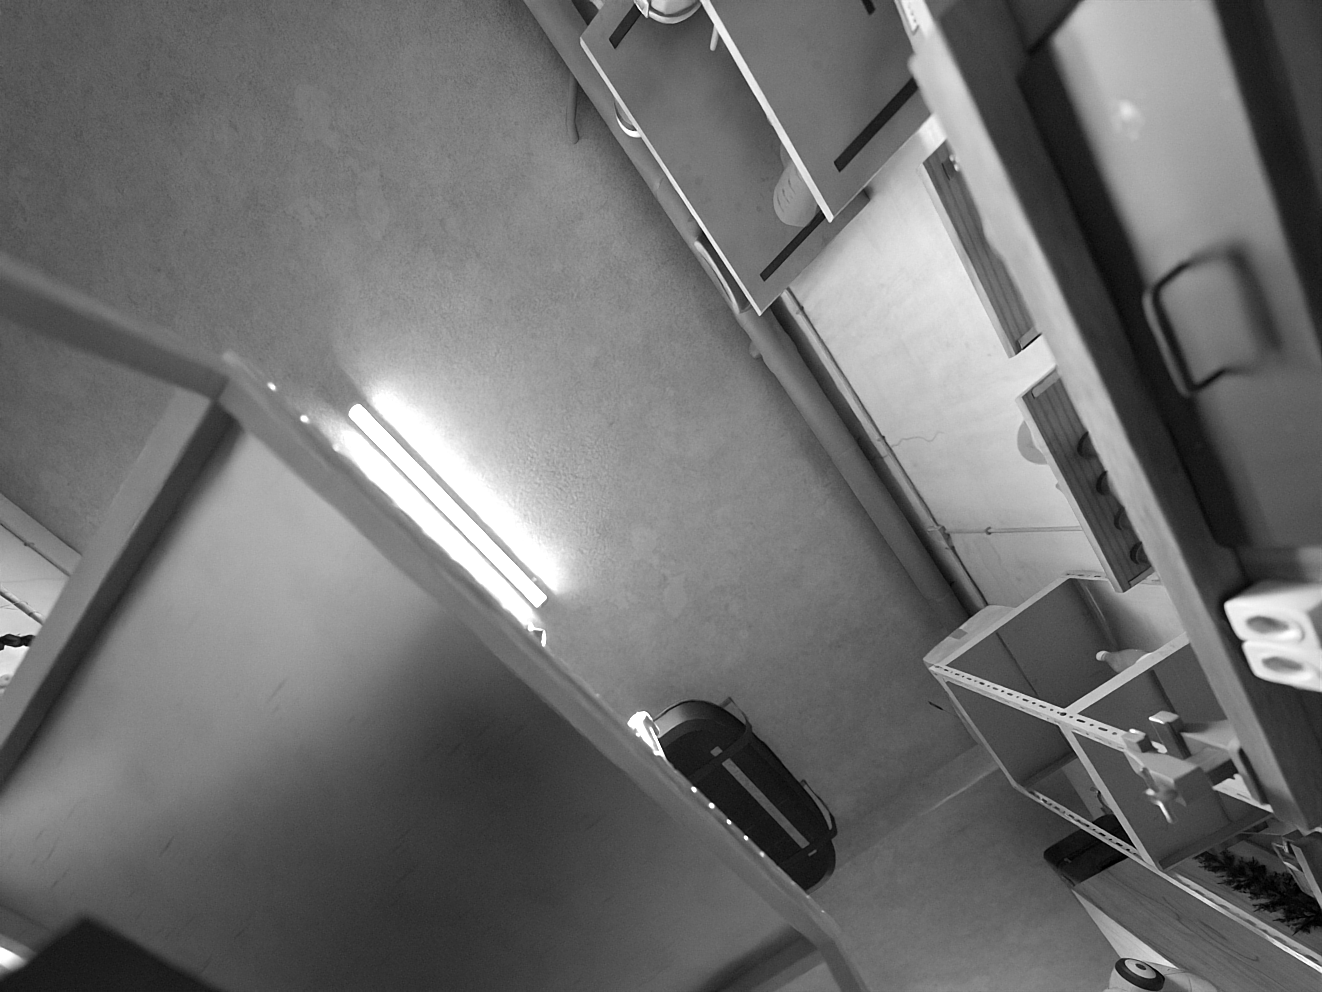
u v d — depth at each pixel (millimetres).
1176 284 408
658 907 757
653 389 1892
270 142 1623
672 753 1871
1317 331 363
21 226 1710
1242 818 1246
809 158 881
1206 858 1717
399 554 522
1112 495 1064
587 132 1612
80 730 644
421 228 1708
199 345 1841
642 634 2267
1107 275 441
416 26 1521
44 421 1943
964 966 3077
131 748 654
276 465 521
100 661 607
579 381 1883
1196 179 357
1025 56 394
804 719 2427
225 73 1561
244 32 1526
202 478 527
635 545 2116
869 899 2870
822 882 2115
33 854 723
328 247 1728
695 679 2350
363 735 645
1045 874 2788
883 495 1888
